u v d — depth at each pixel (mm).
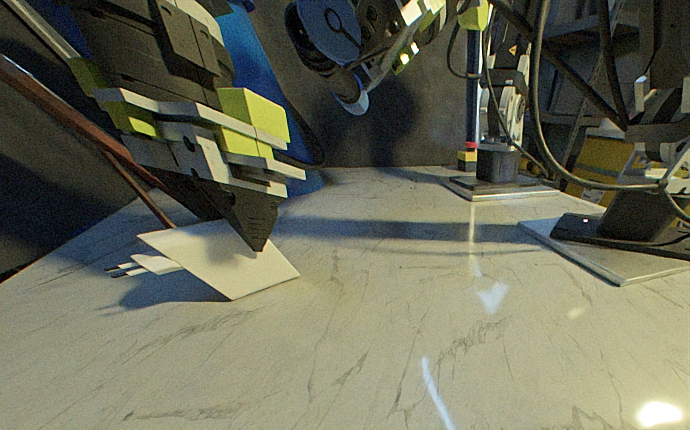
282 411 141
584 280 267
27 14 355
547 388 160
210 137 124
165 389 149
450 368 169
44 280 227
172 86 123
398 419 140
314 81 522
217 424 134
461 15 276
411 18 196
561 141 2145
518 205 472
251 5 330
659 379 170
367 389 154
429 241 328
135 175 431
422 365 170
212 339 181
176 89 124
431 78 584
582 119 1526
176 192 176
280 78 506
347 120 594
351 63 195
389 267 271
